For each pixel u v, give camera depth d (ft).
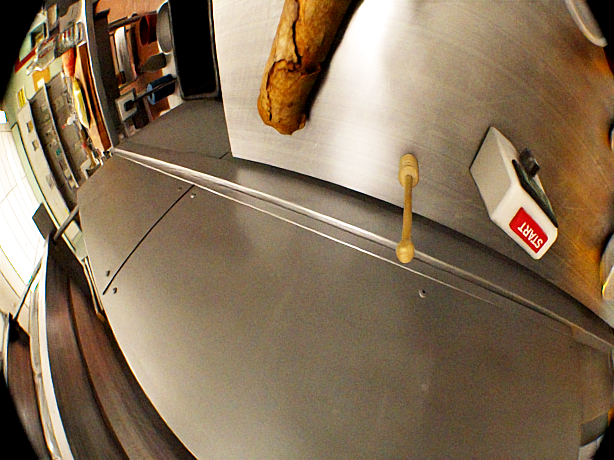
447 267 0.584
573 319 0.314
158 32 2.125
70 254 1.112
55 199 3.897
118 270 0.541
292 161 0.794
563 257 0.354
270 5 0.429
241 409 0.355
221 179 0.861
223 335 0.463
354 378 0.412
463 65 0.331
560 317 0.358
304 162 0.772
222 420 0.331
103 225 0.709
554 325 0.367
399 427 0.328
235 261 0.615
